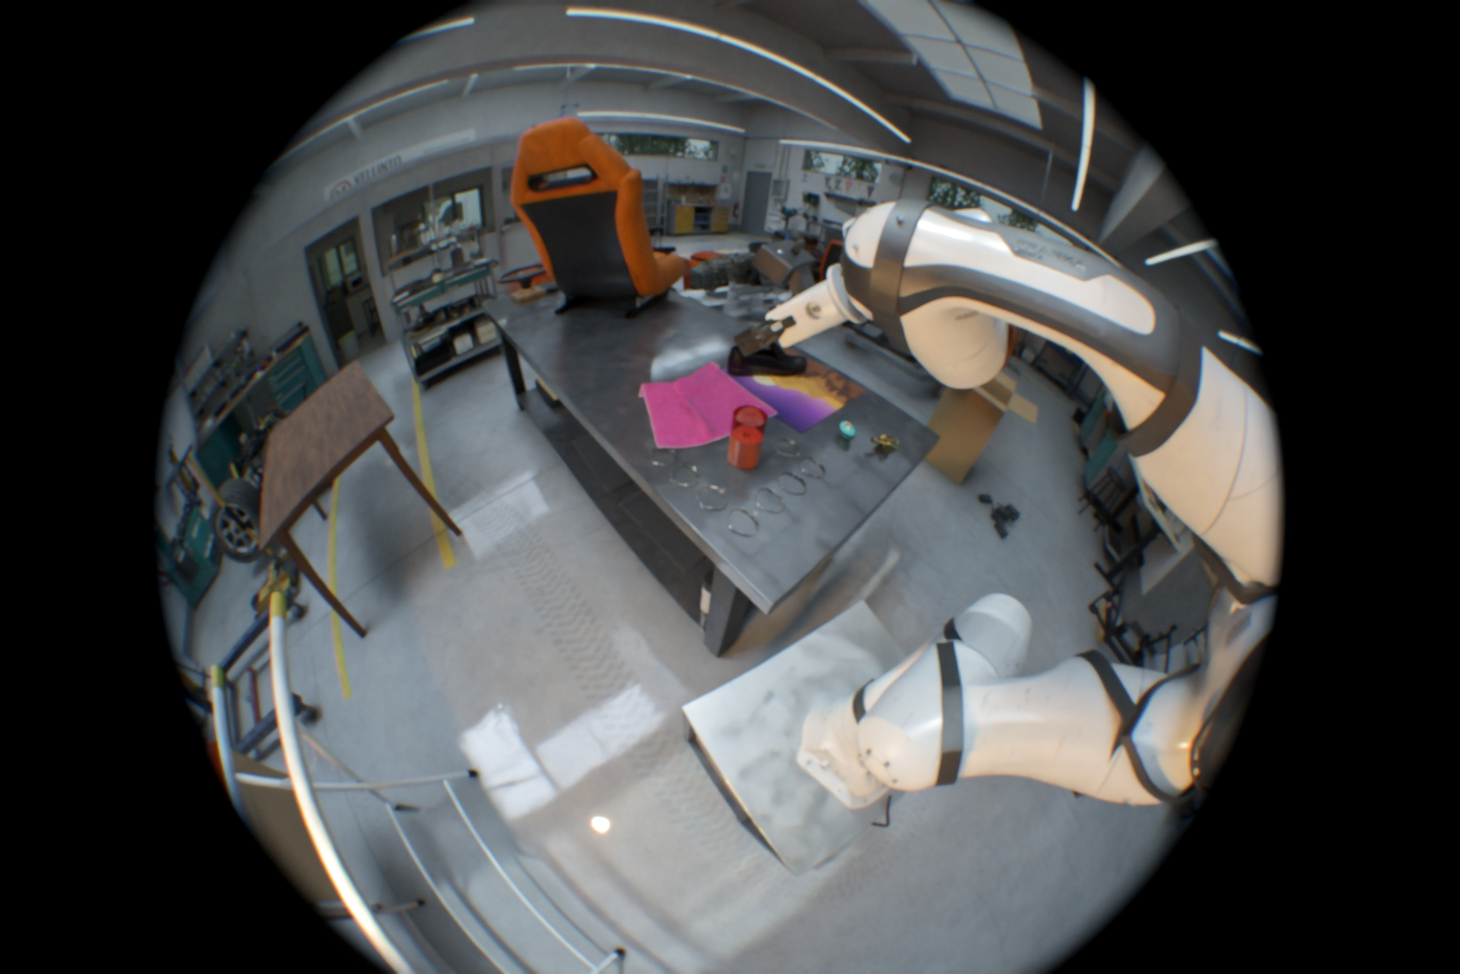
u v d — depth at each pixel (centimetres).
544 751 98.5
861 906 64.3
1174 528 105.0
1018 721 17.2
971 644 26.5
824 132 494.4
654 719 112.6
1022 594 155.1
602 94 354.4
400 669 102.8
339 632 101.8
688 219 701.8
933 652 28.5
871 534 174.0
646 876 73.7
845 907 64.9
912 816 88.2
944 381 26.5
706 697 57.1
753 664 129.3
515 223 341.6
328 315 283.2
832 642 65.1
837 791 46.0
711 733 53.0
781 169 644.4
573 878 68.4
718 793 97.1
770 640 136.0
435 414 211.4
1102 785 8.4
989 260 12.1
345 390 105.3
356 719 80.2
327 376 255.3
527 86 247.8
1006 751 17.0
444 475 174.1
